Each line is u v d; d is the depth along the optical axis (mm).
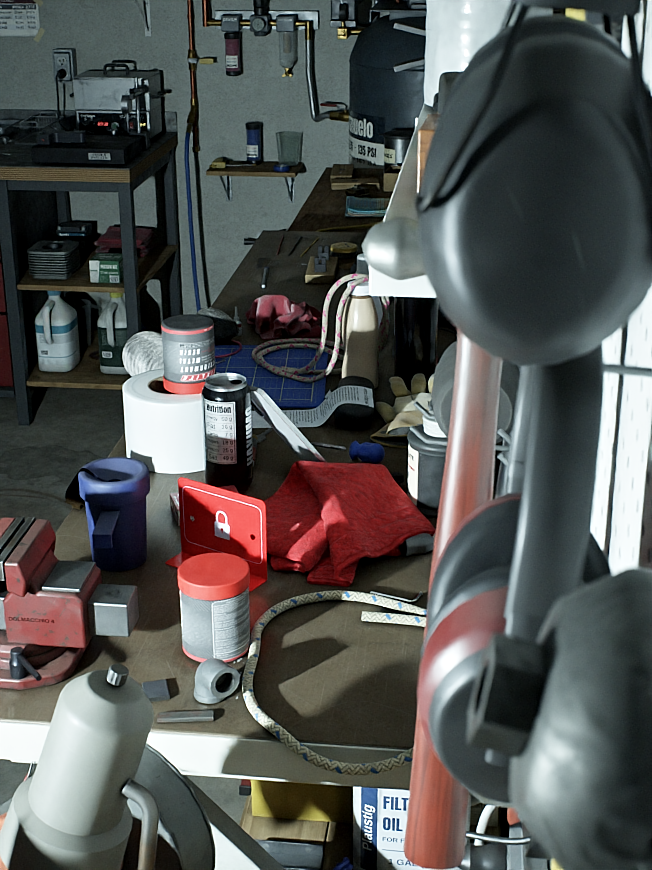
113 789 922
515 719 299
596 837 281
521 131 371
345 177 3927
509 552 540
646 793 275
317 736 1284
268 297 2434
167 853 1063
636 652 282
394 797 1705
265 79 4656
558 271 383
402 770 1275
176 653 1424
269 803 1897
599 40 408
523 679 300
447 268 393
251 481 1804
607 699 280
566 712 285
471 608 488
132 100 4502
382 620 1474
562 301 387
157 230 4911
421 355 2142
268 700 1341
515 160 373
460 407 684
